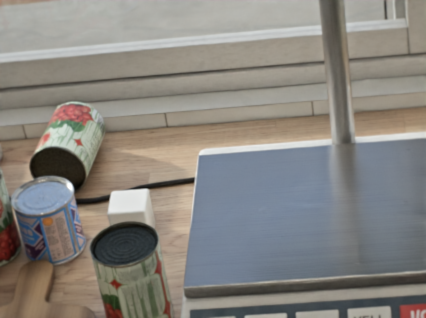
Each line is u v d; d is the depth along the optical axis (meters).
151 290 1.326
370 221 1.272
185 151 1.651
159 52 1.699
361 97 1.669
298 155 1.386
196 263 1.253
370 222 1.271
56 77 1.731
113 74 1.723
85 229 1.538
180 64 1.708
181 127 1.700
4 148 1.715
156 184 1.588
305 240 1.261
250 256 1.252
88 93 1.736
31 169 1.592
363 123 1.651
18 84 1.740
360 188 1.321
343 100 1.368
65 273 1.472
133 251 1.319
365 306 1.201
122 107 1.725
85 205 1.580
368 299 1.204
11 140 1.729
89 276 1.461
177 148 1.659
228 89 1.720
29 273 1.456
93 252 1.327
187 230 1.510
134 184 1.604
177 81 1.717
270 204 1.318
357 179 1.335
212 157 1.405
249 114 1.694
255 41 1.681
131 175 1.621
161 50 1.697
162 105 1.715
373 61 1.683
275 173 1.363
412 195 1.299
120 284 1.311
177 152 1.652
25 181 1.642
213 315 1.219
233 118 1.699
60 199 1.465
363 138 1.425
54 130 1.597
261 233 1.280
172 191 1.580
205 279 1.231
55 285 1.455
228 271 1.237
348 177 1.340
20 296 1.423
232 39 1.689
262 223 1.293
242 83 1.713
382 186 1.319
